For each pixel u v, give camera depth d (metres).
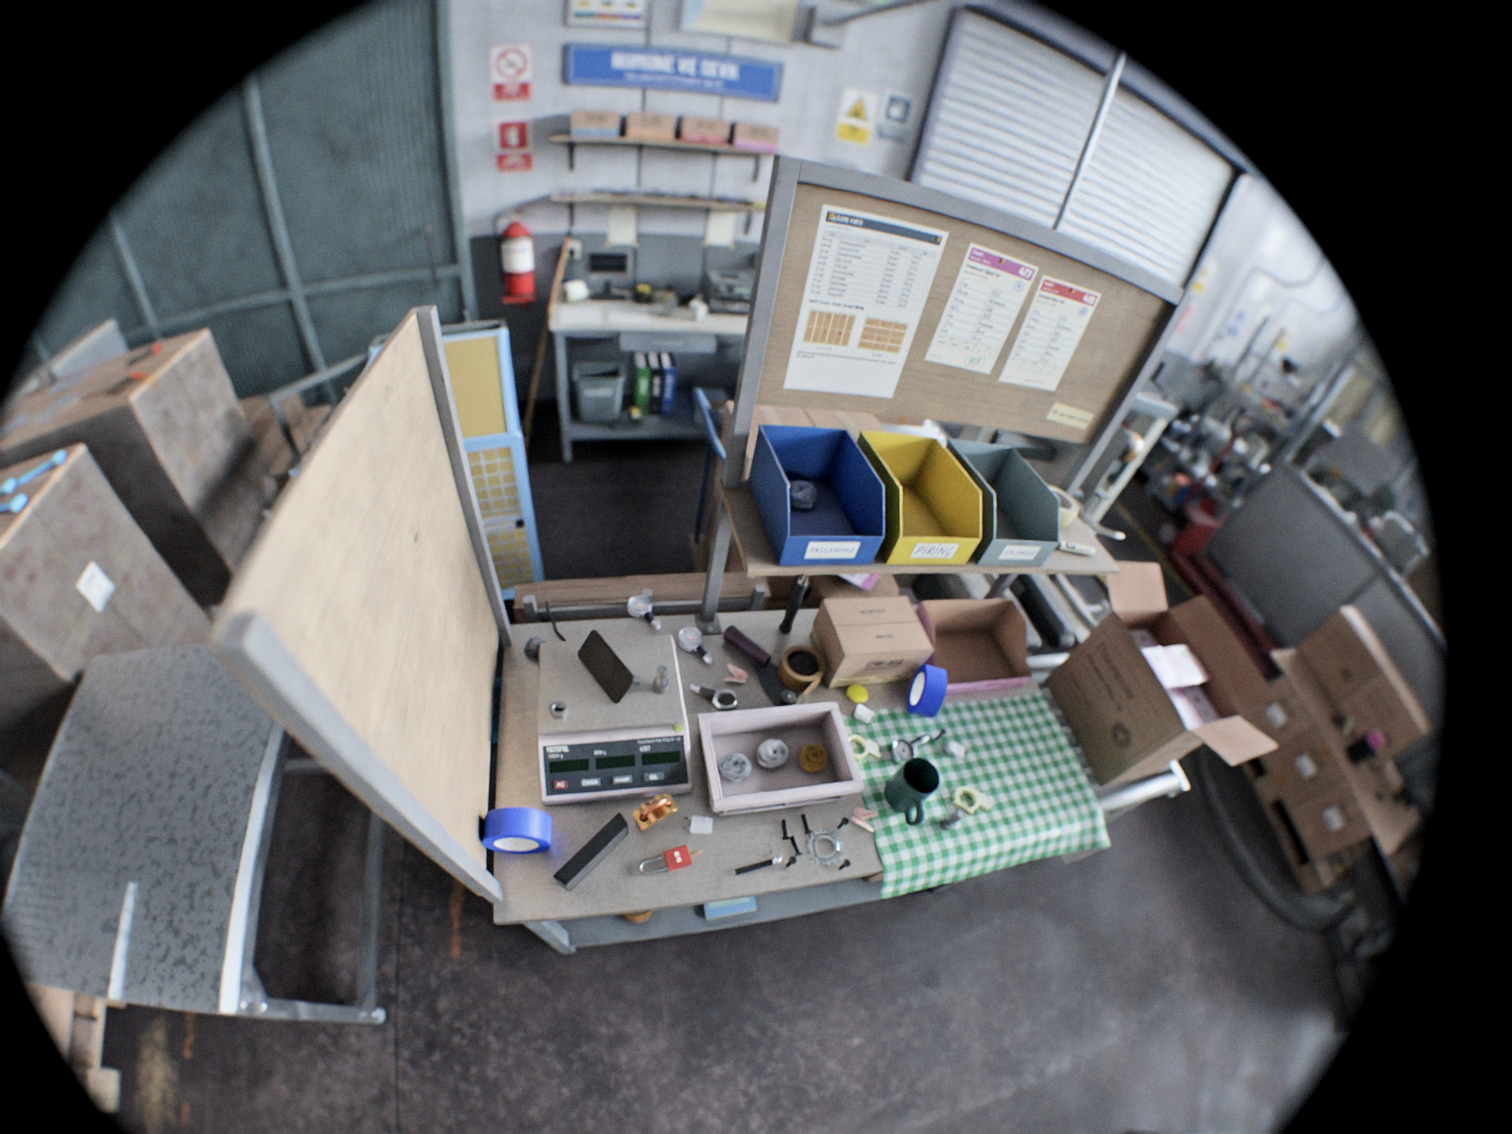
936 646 1.319
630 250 2.550
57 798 0.795
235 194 1.665
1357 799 1.461
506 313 2.717
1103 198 2.302
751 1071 1.353
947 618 1.307
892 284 0.694
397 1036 1.281
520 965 1.468
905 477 1.018
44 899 0.662
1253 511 2.928
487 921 1.533
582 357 3.040
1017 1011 1.486
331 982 1.333
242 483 1.885
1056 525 0.891
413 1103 1.175
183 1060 1.061
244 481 1.899
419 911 1.516
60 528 0.950
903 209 0.598
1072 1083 1.328
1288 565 2.700
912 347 0.786
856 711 1.150
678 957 1.540
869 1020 1.463
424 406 0.649
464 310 2.572
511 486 1.934
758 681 1.196
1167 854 1.872
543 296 2.680
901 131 2.090
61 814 0.778
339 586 0.422
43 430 1.079
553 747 0.958
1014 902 1.725
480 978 1.426
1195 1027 1.414
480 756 0.900
